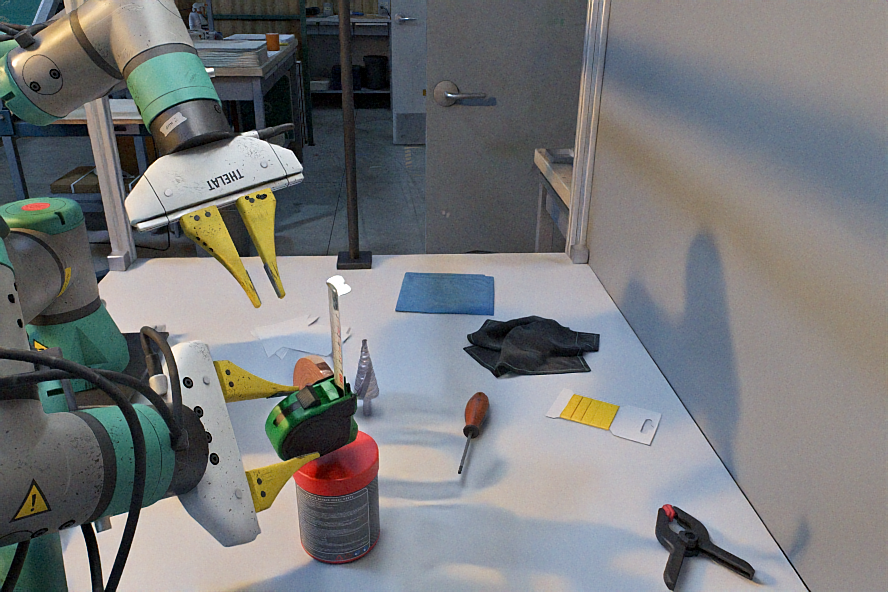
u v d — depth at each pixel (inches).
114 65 23.20
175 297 44.75
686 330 34.12
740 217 28.65
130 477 15.64
